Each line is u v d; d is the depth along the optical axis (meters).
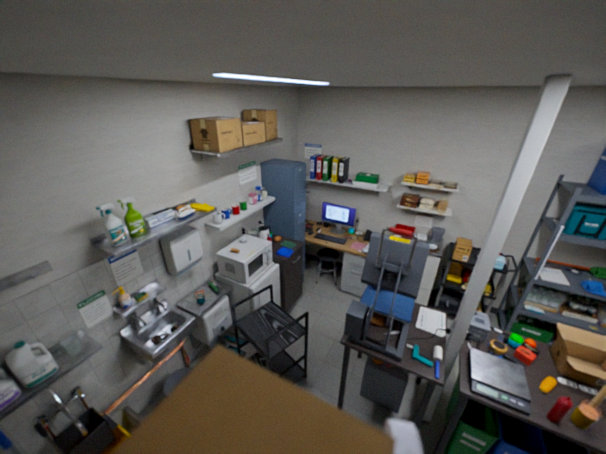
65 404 1.721
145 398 2.363
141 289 2.081
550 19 0.316
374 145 3.294
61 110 1.430
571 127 2.419
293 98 3.415
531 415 1.504
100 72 1.200
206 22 0.340
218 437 0.432
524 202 2.808
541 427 1.467
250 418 0.457
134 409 2.283
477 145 2.802
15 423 1.554
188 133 2.157
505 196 1.378
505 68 0.893
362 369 2.722
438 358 1.779
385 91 3.003
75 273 1.657
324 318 3.338
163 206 2.103
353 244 3.516
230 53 0.602
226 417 0.458
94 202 1.668
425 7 0.276
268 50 0.557
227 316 2.713
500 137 2.686
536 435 1.750
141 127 1.819
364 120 3.232
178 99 2.014
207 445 0.422
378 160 3.344
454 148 2.910
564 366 1.695
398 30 0.375
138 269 2.024
